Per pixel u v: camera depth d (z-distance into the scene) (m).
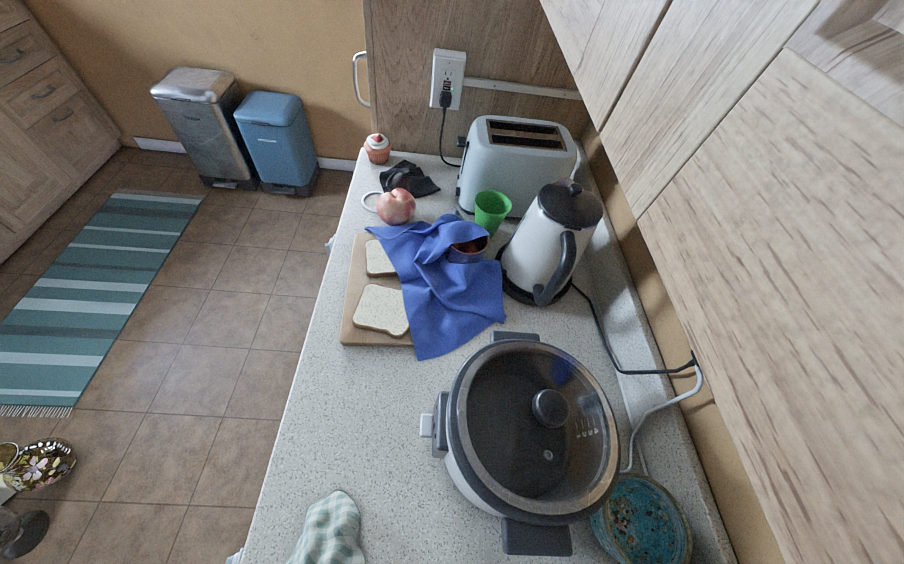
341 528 0.432
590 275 0.766
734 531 0.410
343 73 1.782
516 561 0.457
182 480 1.206
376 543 0.452
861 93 0.074
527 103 0.846
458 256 0.646
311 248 1.876
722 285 0.103
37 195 1.688
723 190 0.106
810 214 0.081
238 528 1.145
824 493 0.074
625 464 0.543
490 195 0.753
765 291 0.090
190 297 1.626
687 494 0.458
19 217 1.621
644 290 0.610
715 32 0.114
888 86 0.070
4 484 1.101
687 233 0.119
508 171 0.721
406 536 0.460
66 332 1.462
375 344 0.608
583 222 0.545
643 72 0.151
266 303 1.649
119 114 2.021
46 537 1.083
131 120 2.051
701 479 0.449
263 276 1.737
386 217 0.743
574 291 0.738
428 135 0.929
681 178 0.124
